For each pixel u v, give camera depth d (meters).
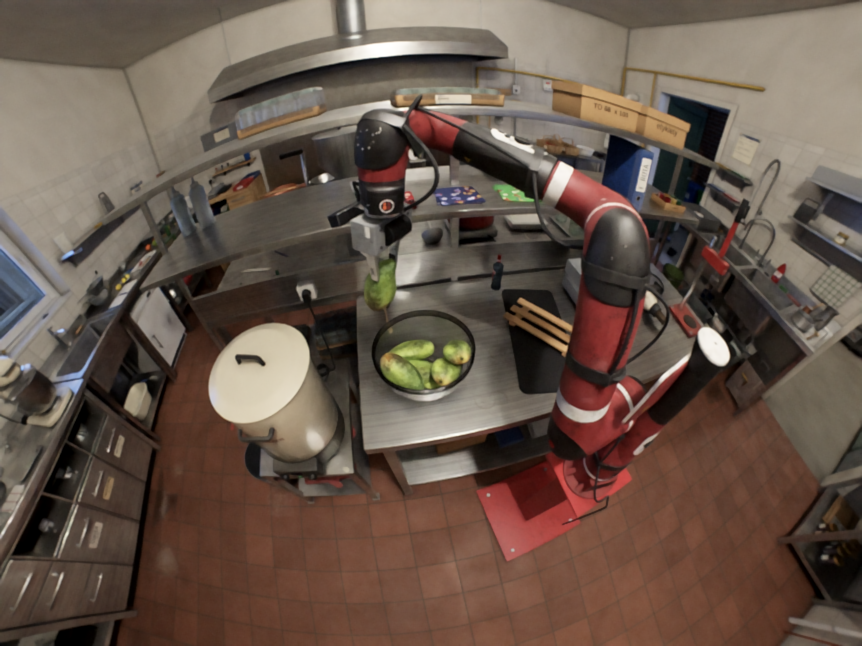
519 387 0.889
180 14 0.907
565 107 0.655
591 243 0.339
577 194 0.418
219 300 1.073
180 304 2.317
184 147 2.125
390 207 0.464
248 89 1.893
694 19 0.983
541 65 2.206
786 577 0.558
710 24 0.922
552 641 0.772
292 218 0.840
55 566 0.432
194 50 1.386
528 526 1.268
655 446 1.451
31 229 0.768
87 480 0.765
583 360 0.404
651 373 0.869
